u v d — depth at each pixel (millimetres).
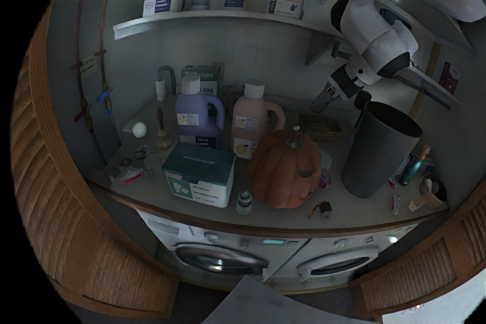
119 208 607
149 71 780
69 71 224
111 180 424
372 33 233
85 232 200
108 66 437
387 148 430
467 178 478
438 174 718
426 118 869
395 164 464
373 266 1056
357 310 749
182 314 625
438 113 755
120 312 186
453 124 625
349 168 576
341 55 559
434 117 793
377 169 484
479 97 396
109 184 409
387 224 498
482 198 260
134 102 708
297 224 477
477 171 409
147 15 417
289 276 992
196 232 512
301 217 498
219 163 453
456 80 517
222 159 467
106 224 297
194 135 561
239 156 639
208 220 436
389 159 449
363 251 635
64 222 134
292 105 997
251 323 213
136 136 591
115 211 569
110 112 493
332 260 641
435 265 388
